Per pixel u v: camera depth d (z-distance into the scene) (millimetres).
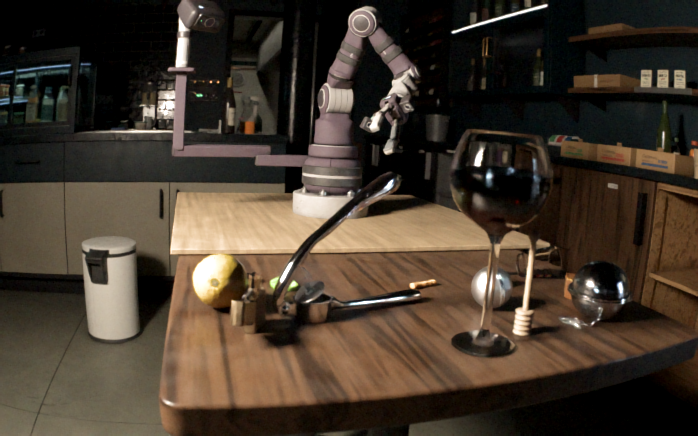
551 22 2762
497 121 3914
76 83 2689
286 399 388
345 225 1071
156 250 2773
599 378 466
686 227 1873
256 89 11011
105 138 2573
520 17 3034
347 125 1156
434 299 654
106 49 4744
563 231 2359
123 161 2640
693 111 2043
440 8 4775
